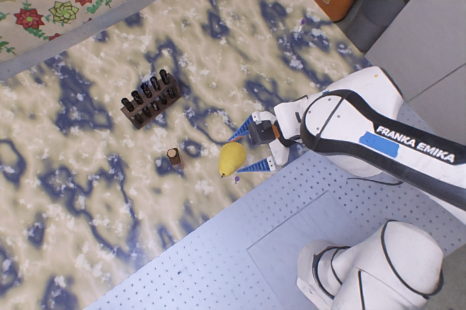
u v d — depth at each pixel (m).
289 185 0.935
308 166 0.951
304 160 0.956
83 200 0.921
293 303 0.836
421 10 1.300
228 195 0.925
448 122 1.490
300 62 1.048
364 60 1.049
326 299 0.763
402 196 0.927
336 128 0.395
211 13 1.099
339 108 0.399
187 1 1.112
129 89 1.019
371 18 1.879
